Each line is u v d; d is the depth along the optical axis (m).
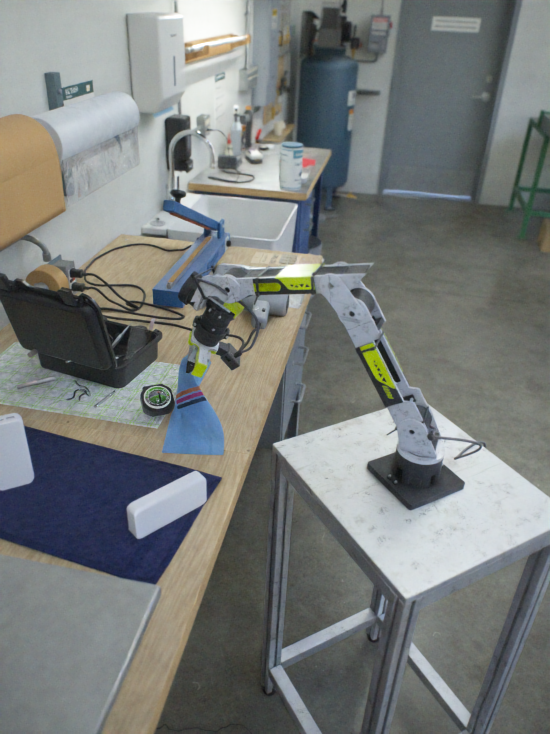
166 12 2.470
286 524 1.452
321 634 1.825
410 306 4.107
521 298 4.284
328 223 5.525
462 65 5.797
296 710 1.630
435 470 1.214
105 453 1.292
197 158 3.325
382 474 1.260
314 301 4.118
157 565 1.047
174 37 2.420
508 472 1.303
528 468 2.725
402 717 1.764
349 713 1.768
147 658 0.906
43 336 1.412
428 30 5.711
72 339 1.375
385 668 1.133
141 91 2.393
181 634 0.942
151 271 2.134
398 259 4.832
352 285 1.093
